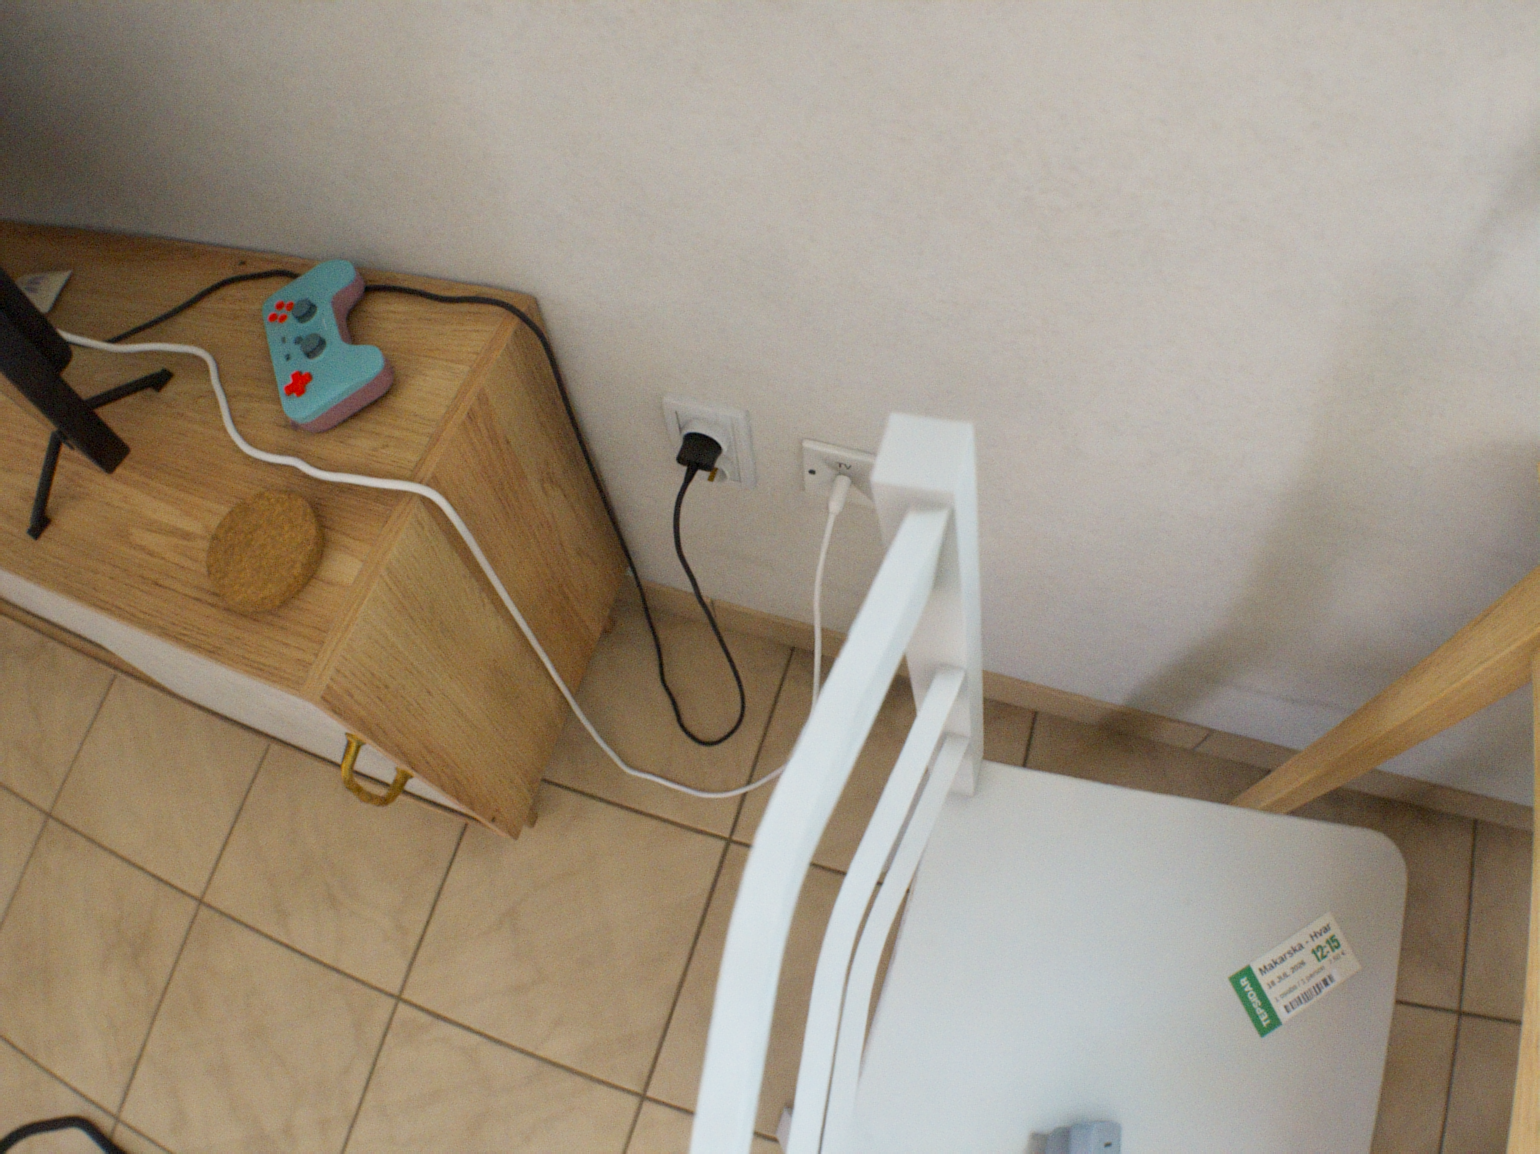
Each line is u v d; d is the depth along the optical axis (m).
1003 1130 0.615
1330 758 0.876
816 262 0.653
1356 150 0.437
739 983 0.296
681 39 0.514
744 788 1.194
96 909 1.121
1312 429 0.635
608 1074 1.040
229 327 0.774
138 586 0.654
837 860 1.155
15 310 0.601
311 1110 1.010
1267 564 0.798
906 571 0.363
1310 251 0.506
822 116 0.538
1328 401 0.605
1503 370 0.520
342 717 0.643
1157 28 0.421
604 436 0.956
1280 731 1.089
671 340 0.782
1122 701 1.147
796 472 0.909
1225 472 0.710
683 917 1.127
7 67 0.655
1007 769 0.740
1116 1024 0.645
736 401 0.834
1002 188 0.547
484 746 0.896
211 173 0.735
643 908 1.133
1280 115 0.438
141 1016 1.055
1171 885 0.691
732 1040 0.287
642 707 1.254
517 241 0.721
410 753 0.753
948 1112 0.623
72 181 0.795
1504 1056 0.981
